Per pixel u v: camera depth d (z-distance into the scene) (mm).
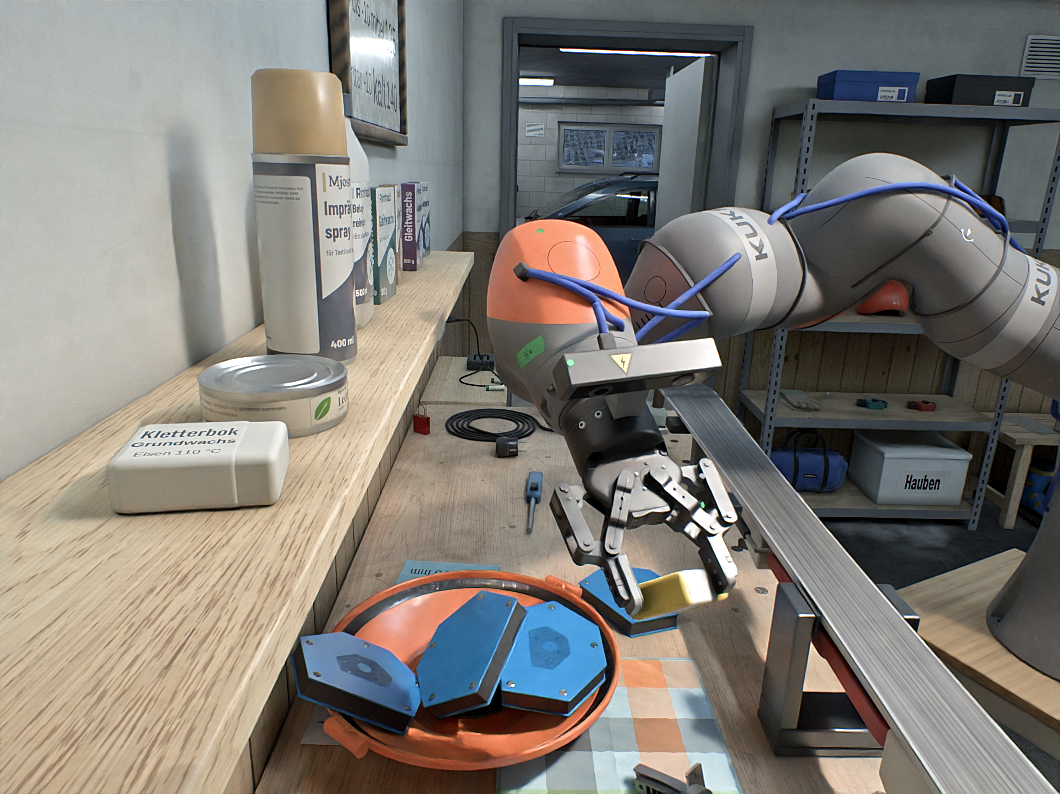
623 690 824
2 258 331
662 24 2954
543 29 2952
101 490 323
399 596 907
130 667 211
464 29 2957
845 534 3144
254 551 277
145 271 459
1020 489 3189
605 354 523
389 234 800
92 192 400
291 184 481
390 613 886
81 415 395
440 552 1110
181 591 249
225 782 194
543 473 1413
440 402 1834
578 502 546
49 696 199
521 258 642
